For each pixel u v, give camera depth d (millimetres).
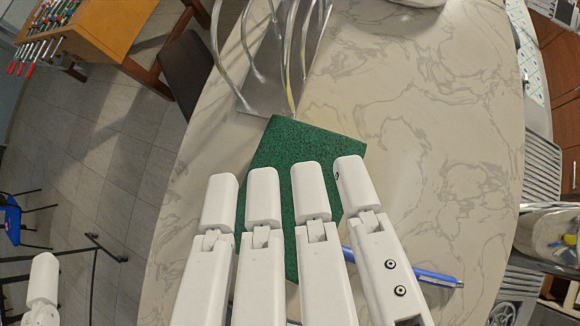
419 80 174
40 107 1878
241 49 204
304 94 186
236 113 192
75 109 1695
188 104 890
